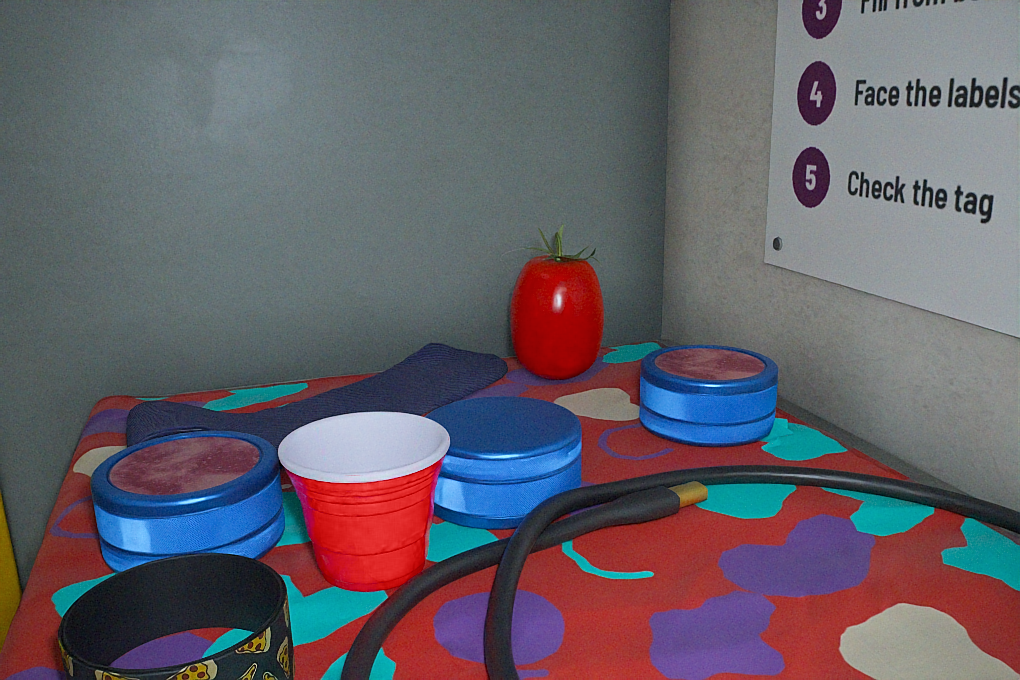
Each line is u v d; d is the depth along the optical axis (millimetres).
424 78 513
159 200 483
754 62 472
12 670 245
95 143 465
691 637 263
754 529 328
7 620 511
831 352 437
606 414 451
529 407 366
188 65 470
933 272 363
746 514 340
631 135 564
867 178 395
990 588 284
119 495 288
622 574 299
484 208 545
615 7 539
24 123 452
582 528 318
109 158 470
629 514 324
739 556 309
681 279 575
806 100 430
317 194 511
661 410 410
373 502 272
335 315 533
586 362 491
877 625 266
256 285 513
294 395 488
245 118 487
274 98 489
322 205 513
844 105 404
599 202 569
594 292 484
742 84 485
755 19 467
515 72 529
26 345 480
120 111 465
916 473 375
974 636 259
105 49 455
